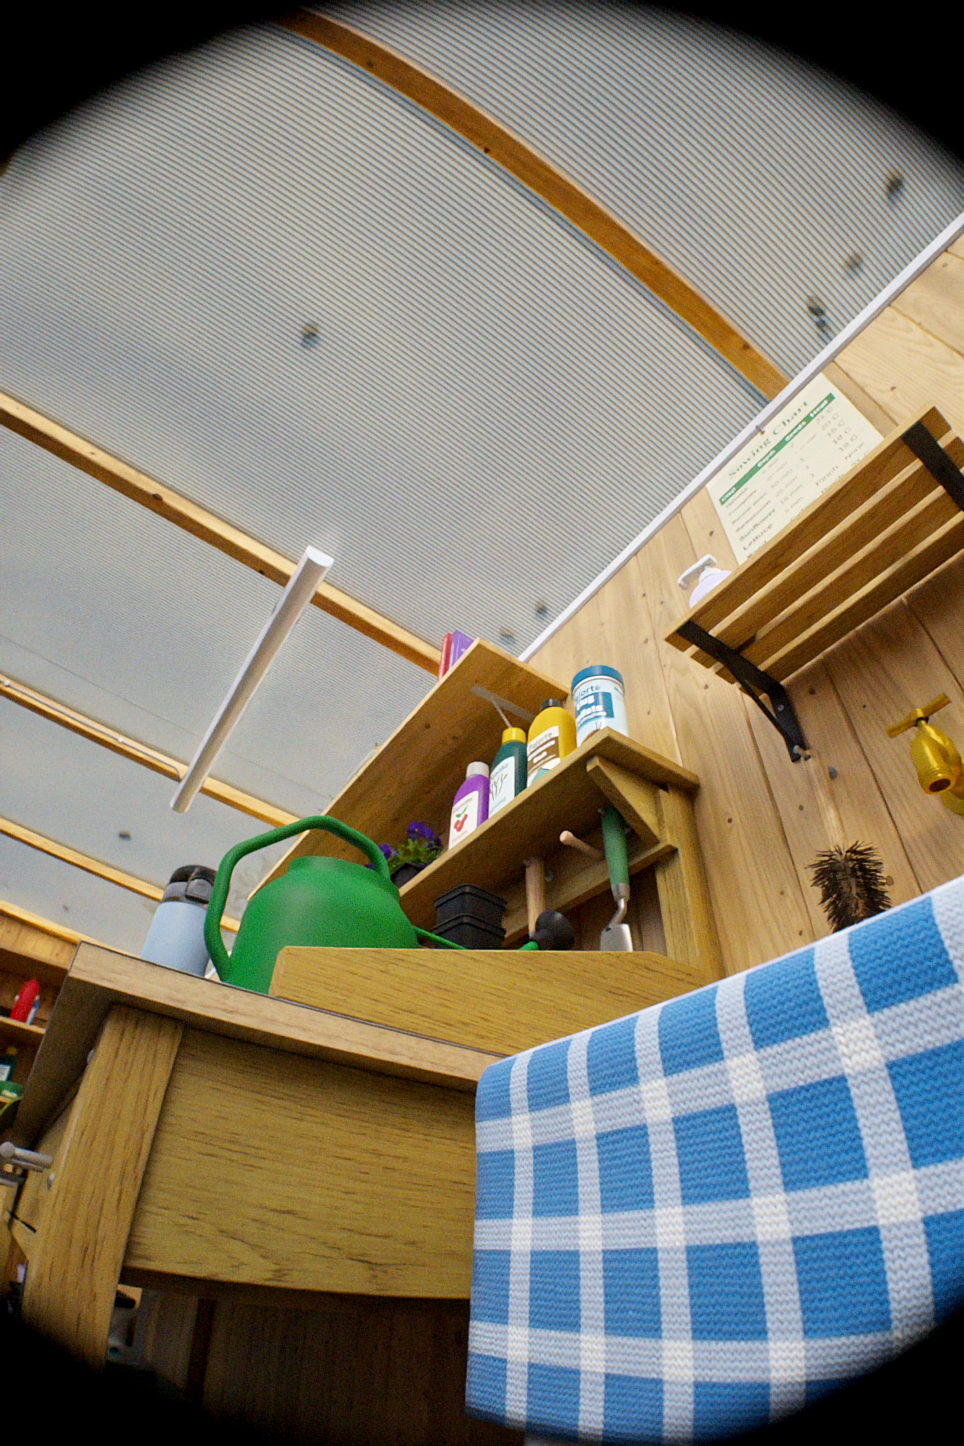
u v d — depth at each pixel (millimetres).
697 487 1235
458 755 1502
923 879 596
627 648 1222
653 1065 271
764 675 840
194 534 1497
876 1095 193
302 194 1031
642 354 1174
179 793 2180
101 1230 308
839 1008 214
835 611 773
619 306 1119
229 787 2262
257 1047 424
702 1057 252
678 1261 222
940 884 579
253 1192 372
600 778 853
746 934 746
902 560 713
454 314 1159
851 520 679
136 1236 324
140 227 1076
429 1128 459
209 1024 401
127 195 1035
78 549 1614
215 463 1416
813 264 1024
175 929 744
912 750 540
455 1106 481
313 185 1020
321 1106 426
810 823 735
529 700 1358
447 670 1469
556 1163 296
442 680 1335
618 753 862
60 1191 308
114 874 2793
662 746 1018
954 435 596
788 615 773
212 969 3495
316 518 1493
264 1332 1280
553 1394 232
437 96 878
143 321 1203
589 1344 234
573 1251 264
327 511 1477
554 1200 287
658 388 1214
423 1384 830
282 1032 409
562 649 1454
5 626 1832
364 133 957
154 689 1958
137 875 2824
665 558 1238
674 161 945
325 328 1195
